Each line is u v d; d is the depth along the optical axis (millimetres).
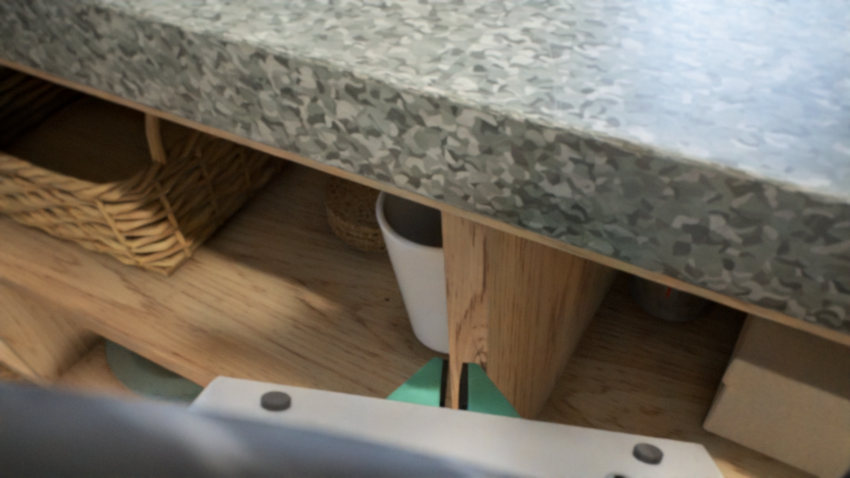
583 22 151
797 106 126
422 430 121
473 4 159
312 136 165
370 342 435
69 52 191
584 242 145
